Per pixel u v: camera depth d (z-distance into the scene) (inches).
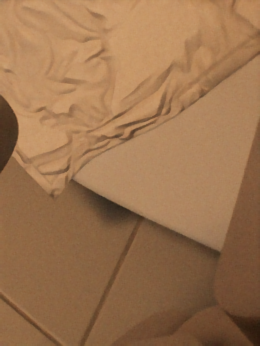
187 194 17.26
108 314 24.02
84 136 17.43
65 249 24.52
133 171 17.50
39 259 23.60
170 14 14.89
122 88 16.30
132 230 27.05
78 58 16.32
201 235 17.76
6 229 23.48
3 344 20.95
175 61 15.43
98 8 15.46
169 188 17.36
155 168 17.21
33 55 16.73
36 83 17.12
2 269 22.48
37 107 17.49
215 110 15.75
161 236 27.84
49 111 17.42
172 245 27.93
